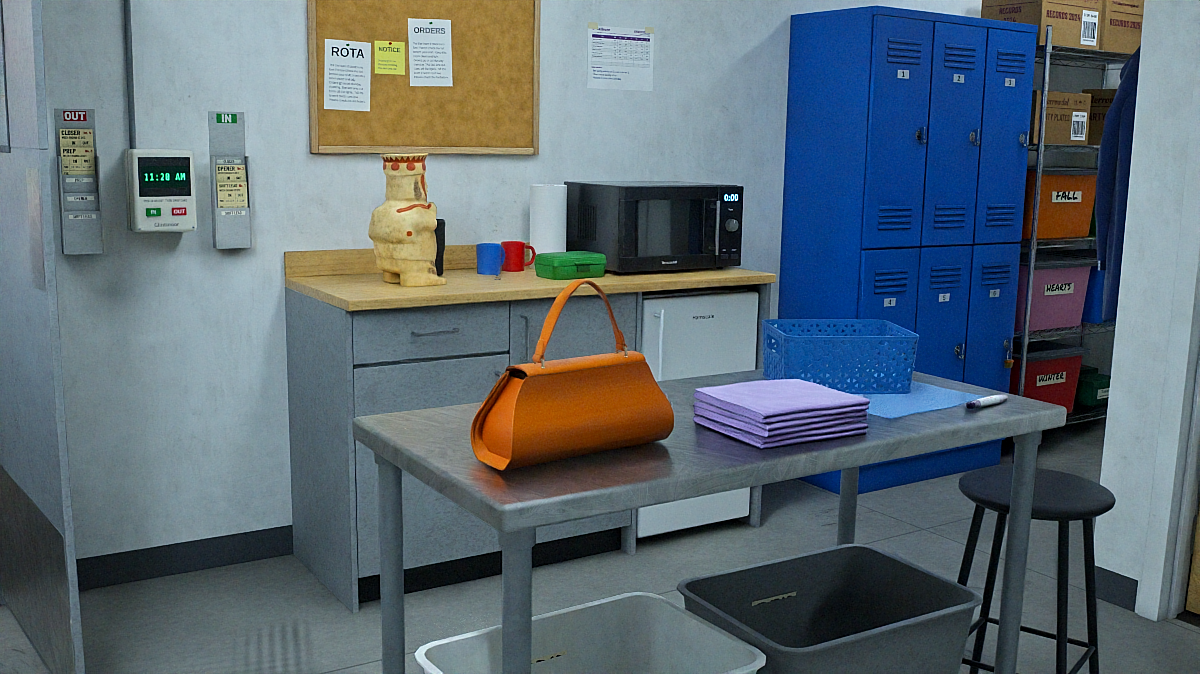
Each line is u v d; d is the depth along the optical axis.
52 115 3.088
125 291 3.267
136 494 3.374
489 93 3.774
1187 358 3.109
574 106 3.971
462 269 3.800
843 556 2.514
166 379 3.370
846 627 2.530
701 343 3.772
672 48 4.153
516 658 1.582
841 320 2.370
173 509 3.442
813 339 2.163
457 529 3.363
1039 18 4.636
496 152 3.813
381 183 3.636
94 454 3.291
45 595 2.696
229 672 2.847
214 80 3.307
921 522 4.098
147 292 3.301
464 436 1.841
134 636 3.035
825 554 2.487
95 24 3.109
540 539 3.527
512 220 3.912
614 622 2.209
